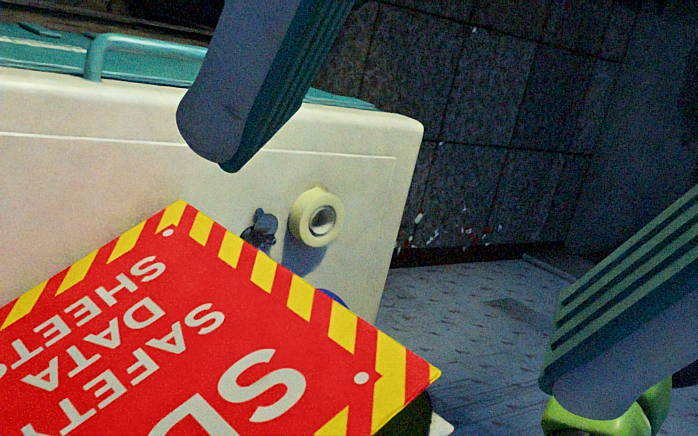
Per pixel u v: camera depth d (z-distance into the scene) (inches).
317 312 19.00
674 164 109.99
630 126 98.15
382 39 65.80
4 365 20.18
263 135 4.63
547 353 4.80
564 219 95.69
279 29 3.91
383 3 64.64
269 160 26.94
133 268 22.41
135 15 51.01
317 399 16.71
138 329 20.09
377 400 16.30
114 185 23.43
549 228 94.15
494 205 85.00
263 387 17.37
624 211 105.21
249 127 4.39
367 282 32.78
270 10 3.86
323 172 28.79
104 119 22.58
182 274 21.61
